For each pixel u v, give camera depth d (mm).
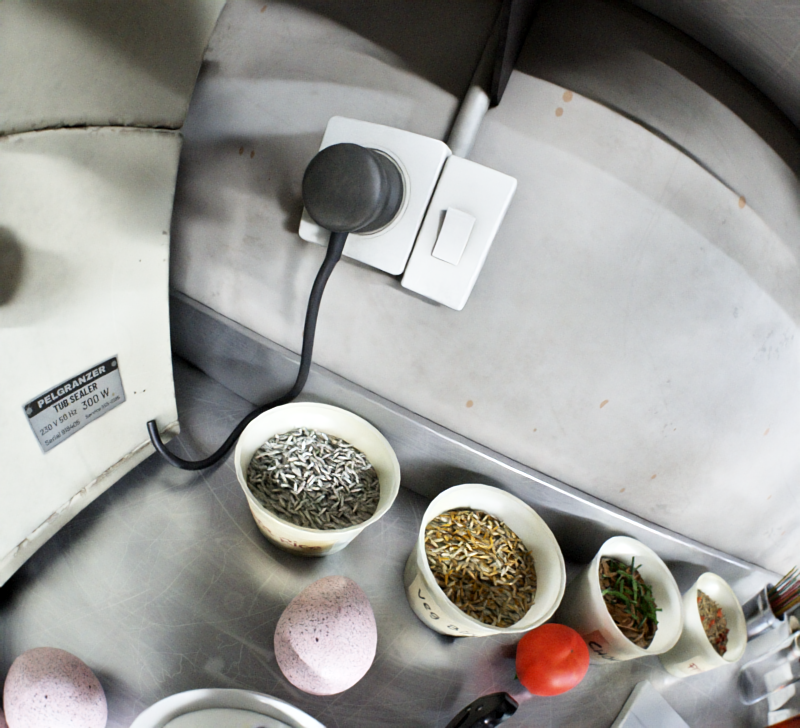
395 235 184
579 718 136
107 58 57
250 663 137
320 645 124
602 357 206
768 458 177
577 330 205
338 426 269
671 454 215
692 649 152
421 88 166
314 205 157
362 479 243
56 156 67
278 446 233
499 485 267
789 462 166
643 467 229
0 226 57
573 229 179
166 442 230
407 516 276
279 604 178
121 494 188
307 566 208
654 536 237
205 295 301
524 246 194
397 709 138
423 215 176
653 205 153
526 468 260
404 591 215
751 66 57
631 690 154
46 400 111
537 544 225
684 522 235
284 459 228
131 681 91
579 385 221
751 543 211
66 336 115
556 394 230
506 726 133
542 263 195
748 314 150
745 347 160
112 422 166
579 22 110
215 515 213
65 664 57
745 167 110
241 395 325
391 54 158
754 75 62
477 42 140
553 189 172
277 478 210
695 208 141
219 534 202
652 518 245
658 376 196
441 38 144
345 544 220
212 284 292
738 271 143
